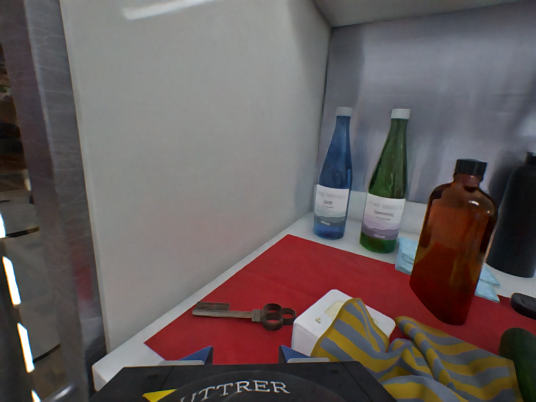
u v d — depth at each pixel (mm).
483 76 517
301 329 254
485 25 501
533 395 207
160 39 244
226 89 340
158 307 304
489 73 511
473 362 253
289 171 574
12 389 220
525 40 479
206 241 361
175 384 119
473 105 533
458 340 279
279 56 445
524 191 436
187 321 299
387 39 585
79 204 219
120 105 223
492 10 493
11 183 413
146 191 261
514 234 451
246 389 59
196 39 282
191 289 351
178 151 289
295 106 540
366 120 642
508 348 261
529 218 434
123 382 120
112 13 204
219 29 309
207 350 182
